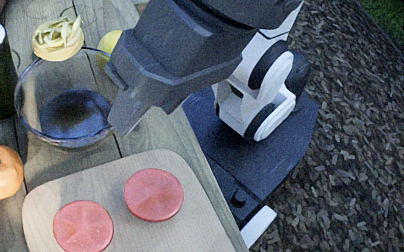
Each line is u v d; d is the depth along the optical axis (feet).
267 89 3.141
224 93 3.847
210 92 4.834
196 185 1.604
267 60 2.950
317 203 4.830
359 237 4.631
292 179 4.976
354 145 5.409
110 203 1.509
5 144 1.638
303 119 4.809
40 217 1.431
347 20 7.053
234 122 4.098
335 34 6.742
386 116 5.832
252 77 3.026
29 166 1.600
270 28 0.814
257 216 3.917
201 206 1.557
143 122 1.803
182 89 0.912
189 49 0.814
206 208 1.555
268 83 3.048
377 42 6.855
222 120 4.629
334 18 7.000
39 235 1.391
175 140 1.774
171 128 1.806
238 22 0.849
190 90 0.961
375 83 6.206
